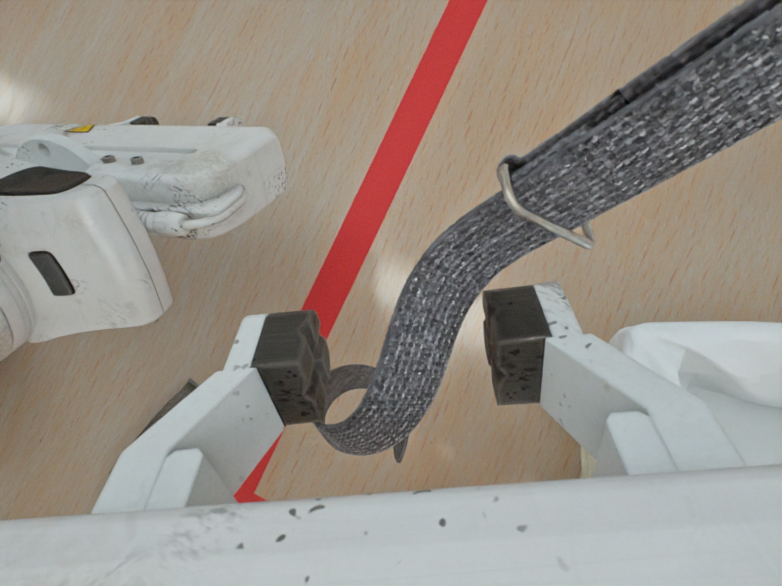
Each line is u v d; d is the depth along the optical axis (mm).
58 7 480
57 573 50
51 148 234
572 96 371
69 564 51
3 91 478
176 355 402
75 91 461
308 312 94
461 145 382
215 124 307
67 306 197
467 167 378
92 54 464
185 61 442
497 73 385
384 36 408
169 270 414
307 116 411
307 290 388
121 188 182
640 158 63
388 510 51
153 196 223
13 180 177
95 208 172
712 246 337
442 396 357
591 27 376
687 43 51
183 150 244
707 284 334
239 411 82
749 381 210
